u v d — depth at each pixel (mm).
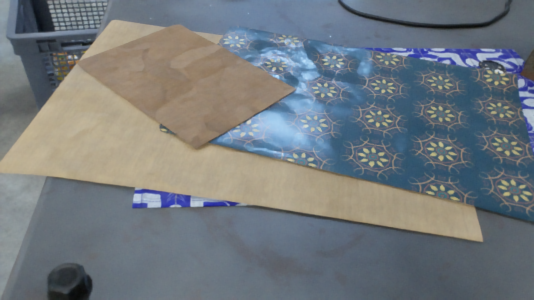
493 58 570
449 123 465
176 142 417
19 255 325
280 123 446
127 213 358
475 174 413
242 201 371
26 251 328
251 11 621
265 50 543
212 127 432
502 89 517
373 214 371
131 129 426
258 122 445
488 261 350
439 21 636
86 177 379
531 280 341
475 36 611
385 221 368
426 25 617
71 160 392
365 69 528
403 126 456
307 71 517
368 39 587
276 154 412
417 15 646
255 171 397
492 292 331
